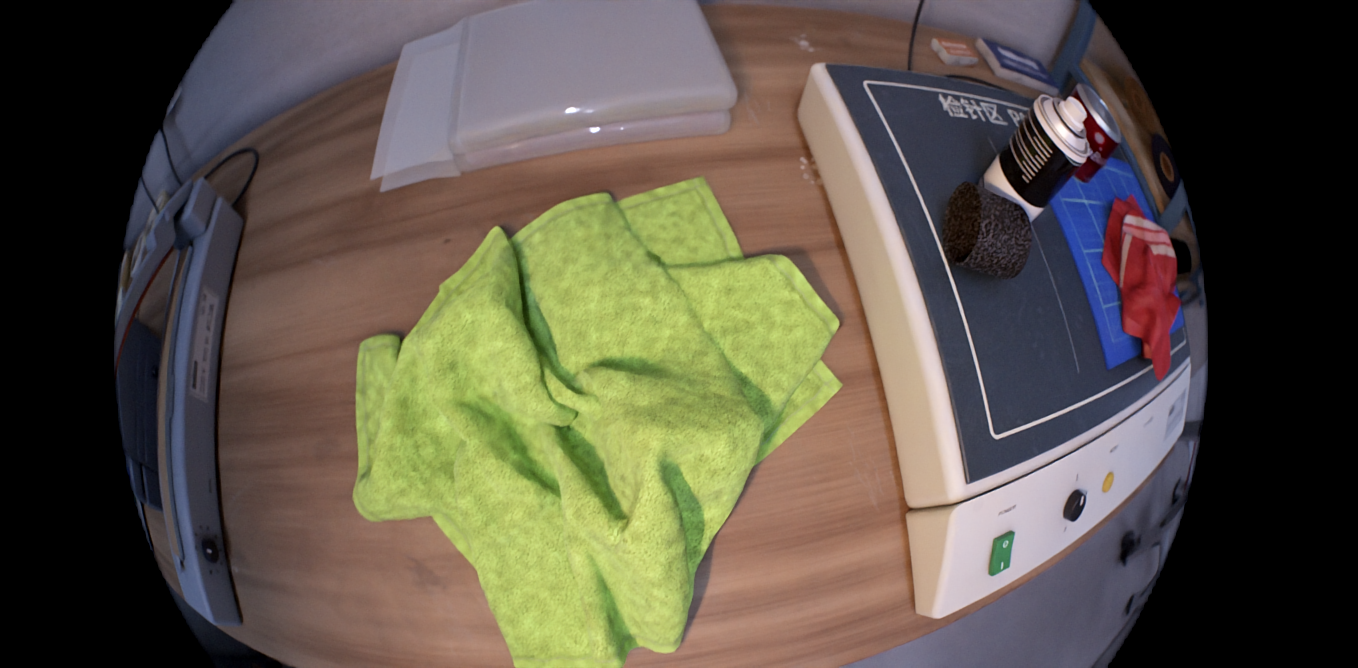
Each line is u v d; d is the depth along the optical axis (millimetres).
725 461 284
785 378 336
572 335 348
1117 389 266
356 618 296
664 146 421
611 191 406
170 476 245
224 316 374
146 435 266
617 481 297
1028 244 246
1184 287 702
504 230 395
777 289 348
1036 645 920
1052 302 287
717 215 395
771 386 334
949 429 265
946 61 476
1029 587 991
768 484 336
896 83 347
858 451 342
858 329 371
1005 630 956
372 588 305
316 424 344
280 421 343
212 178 444
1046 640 919
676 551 268
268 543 308
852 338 368
